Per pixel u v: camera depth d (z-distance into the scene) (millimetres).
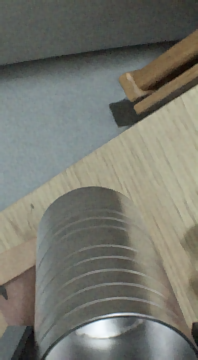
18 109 675
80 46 735
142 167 360
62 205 196
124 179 370
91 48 766
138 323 182
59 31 644
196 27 923
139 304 130
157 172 354
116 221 177
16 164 641
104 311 126
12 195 621
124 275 142
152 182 358
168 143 344
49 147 684
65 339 175
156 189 358
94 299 132
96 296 133
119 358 171
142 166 360
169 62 645
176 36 919
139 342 174
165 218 359
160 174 353
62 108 725
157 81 668
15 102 676
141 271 147
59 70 749
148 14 739
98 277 141
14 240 448
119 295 132
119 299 131
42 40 646
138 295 134
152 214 364
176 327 127
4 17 534
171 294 147
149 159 355
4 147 639
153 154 353
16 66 700
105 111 777
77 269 149
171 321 128
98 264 148
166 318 128
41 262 174
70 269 151
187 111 331
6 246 455
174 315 133
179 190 348
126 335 181
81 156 714
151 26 799
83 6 605
